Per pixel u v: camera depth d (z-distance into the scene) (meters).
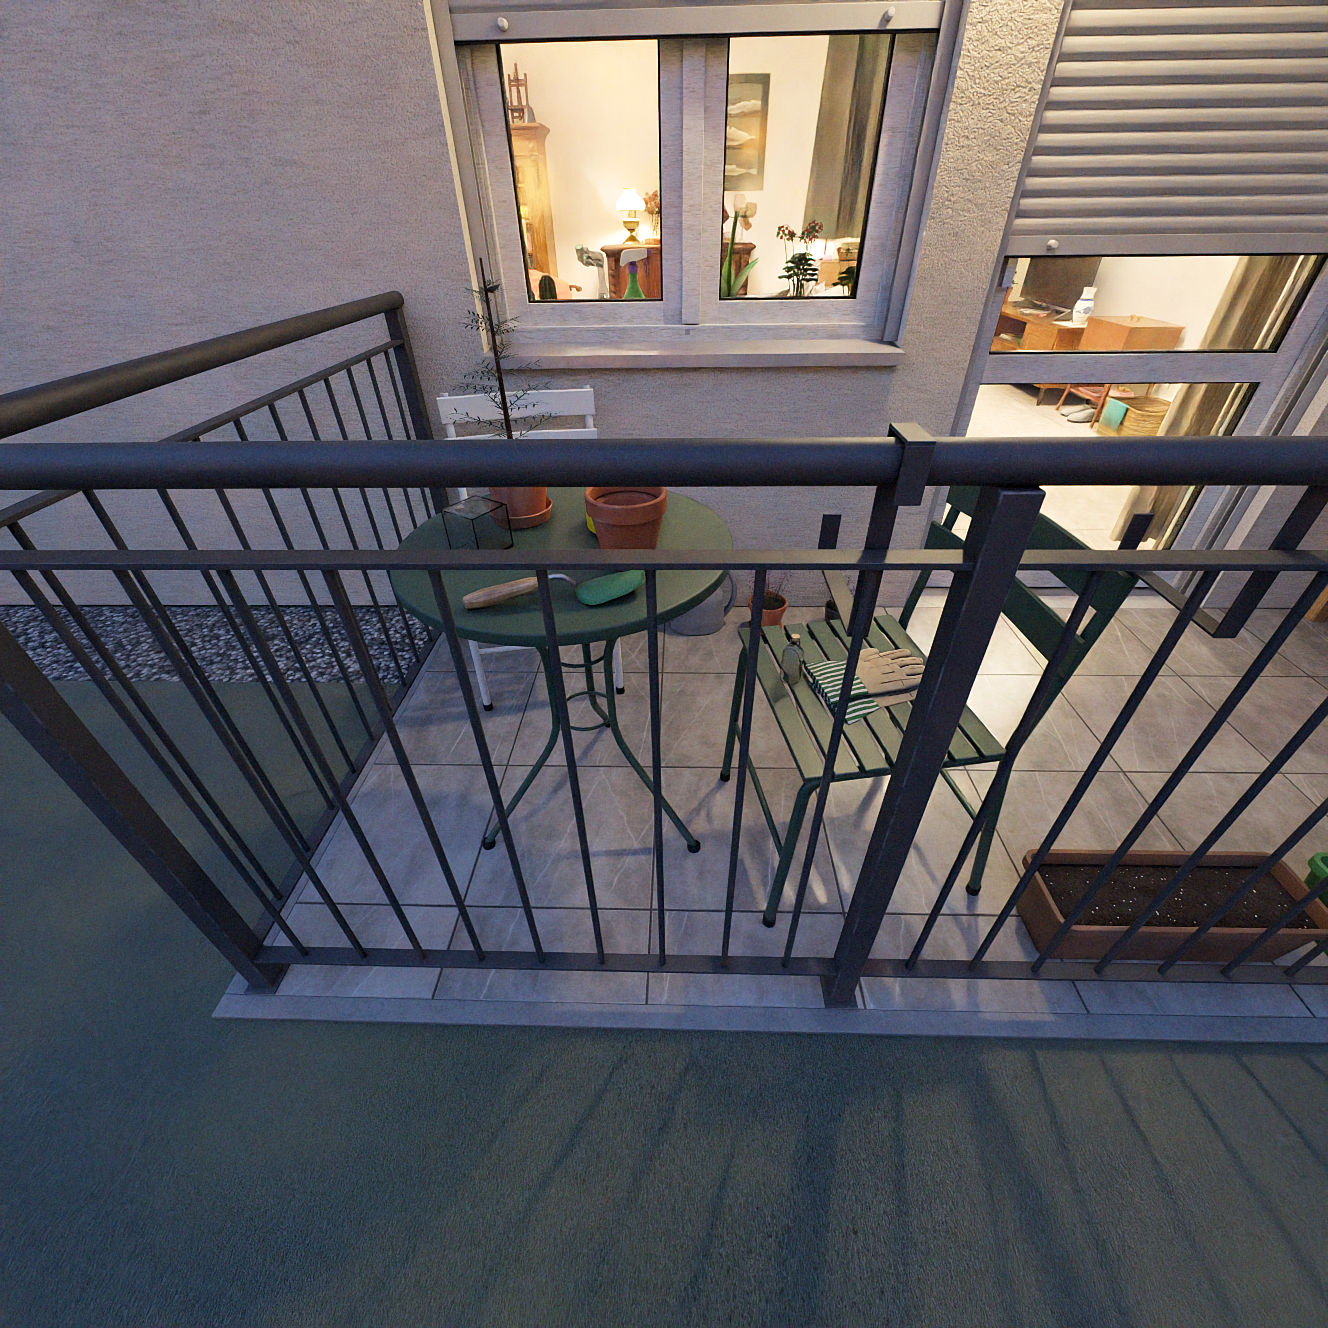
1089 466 0.500
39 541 2.134
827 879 1.305
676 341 1.788
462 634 0.855
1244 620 0.635
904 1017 1.079
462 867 1.342
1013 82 1.355
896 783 0.765
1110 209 1.535
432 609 0.884
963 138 1.416
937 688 0.648
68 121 1.440
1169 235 1.561
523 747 1.642
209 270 1.620
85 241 1.586
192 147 1.464
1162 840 1.372
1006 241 1.572
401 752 0.755
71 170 1.496
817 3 1.334
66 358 1.763
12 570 0.607
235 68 1.376
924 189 1.512
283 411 1.839
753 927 1.219
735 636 2.058
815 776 0.947
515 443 0.516
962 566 0.564
